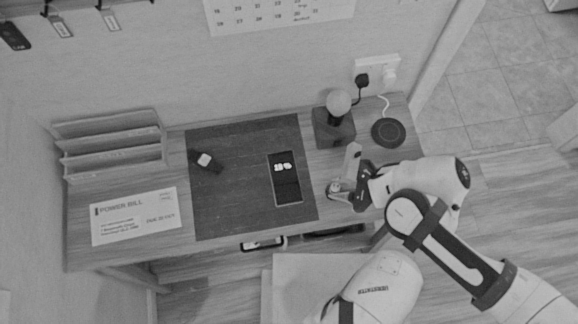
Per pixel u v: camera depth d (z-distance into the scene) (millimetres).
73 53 847
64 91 953
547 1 2350
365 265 736
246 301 1768
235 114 1185
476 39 2291
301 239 1589
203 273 1604
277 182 1103
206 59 940
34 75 886
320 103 1216
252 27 864
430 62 1091
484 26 2325
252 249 1123
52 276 993
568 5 2329
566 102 2154
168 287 1723
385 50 1034
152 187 1105
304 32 917
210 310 1753
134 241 1051
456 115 2115
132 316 1482
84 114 1050
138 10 776
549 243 1882
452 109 2127
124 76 943
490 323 1753
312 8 846
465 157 2031
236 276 1805
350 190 1111
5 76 872
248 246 1627
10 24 702
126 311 1432
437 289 1800
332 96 997
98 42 832
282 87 1102
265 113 1192
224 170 1124
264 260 1626
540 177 1999
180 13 801
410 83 1204
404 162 927
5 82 889
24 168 950
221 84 1039
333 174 1127
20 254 881
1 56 819
